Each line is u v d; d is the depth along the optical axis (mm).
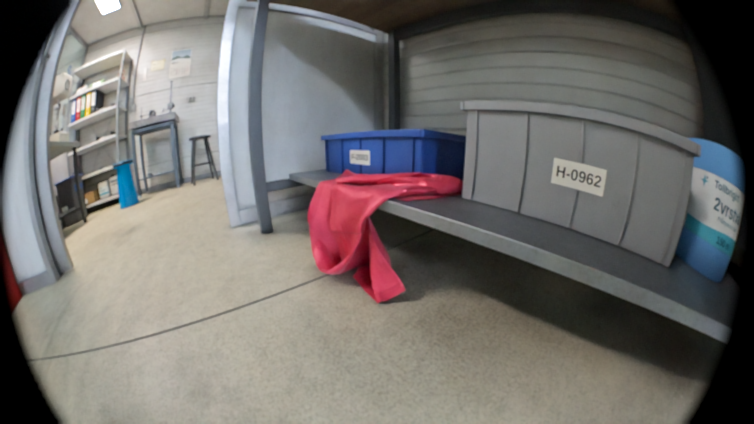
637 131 108
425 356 271
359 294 413
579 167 193
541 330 277
